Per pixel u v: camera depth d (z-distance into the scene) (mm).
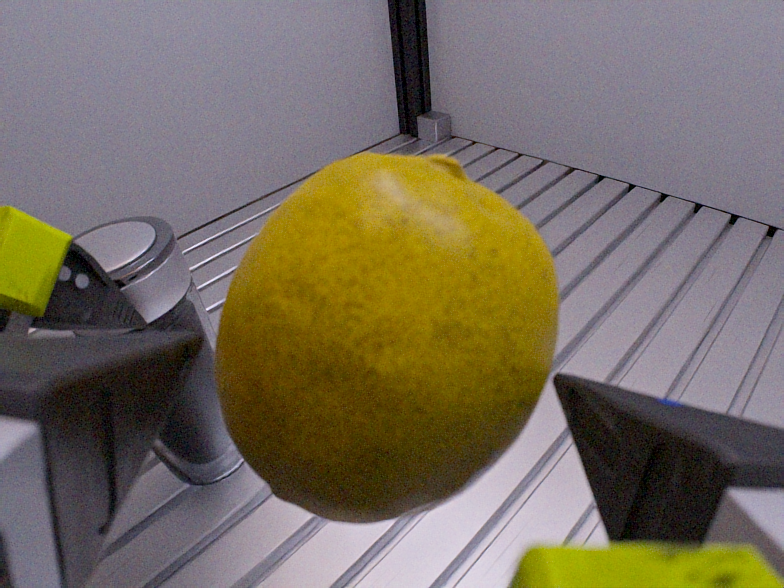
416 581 275
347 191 91
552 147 678
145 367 81
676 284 459
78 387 60
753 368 385
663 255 497
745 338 396
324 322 84
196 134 582
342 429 87
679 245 508
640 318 428
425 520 304
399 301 83
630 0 513
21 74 432
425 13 710
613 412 88
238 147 628
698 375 372
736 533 55
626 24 529
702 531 61
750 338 395
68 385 58
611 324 426
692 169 557
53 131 471
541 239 102
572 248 521
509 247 91
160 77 526
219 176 625
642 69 542
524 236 95
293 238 91
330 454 90
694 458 65
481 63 691
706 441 64
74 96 473
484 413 90
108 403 70
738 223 532
